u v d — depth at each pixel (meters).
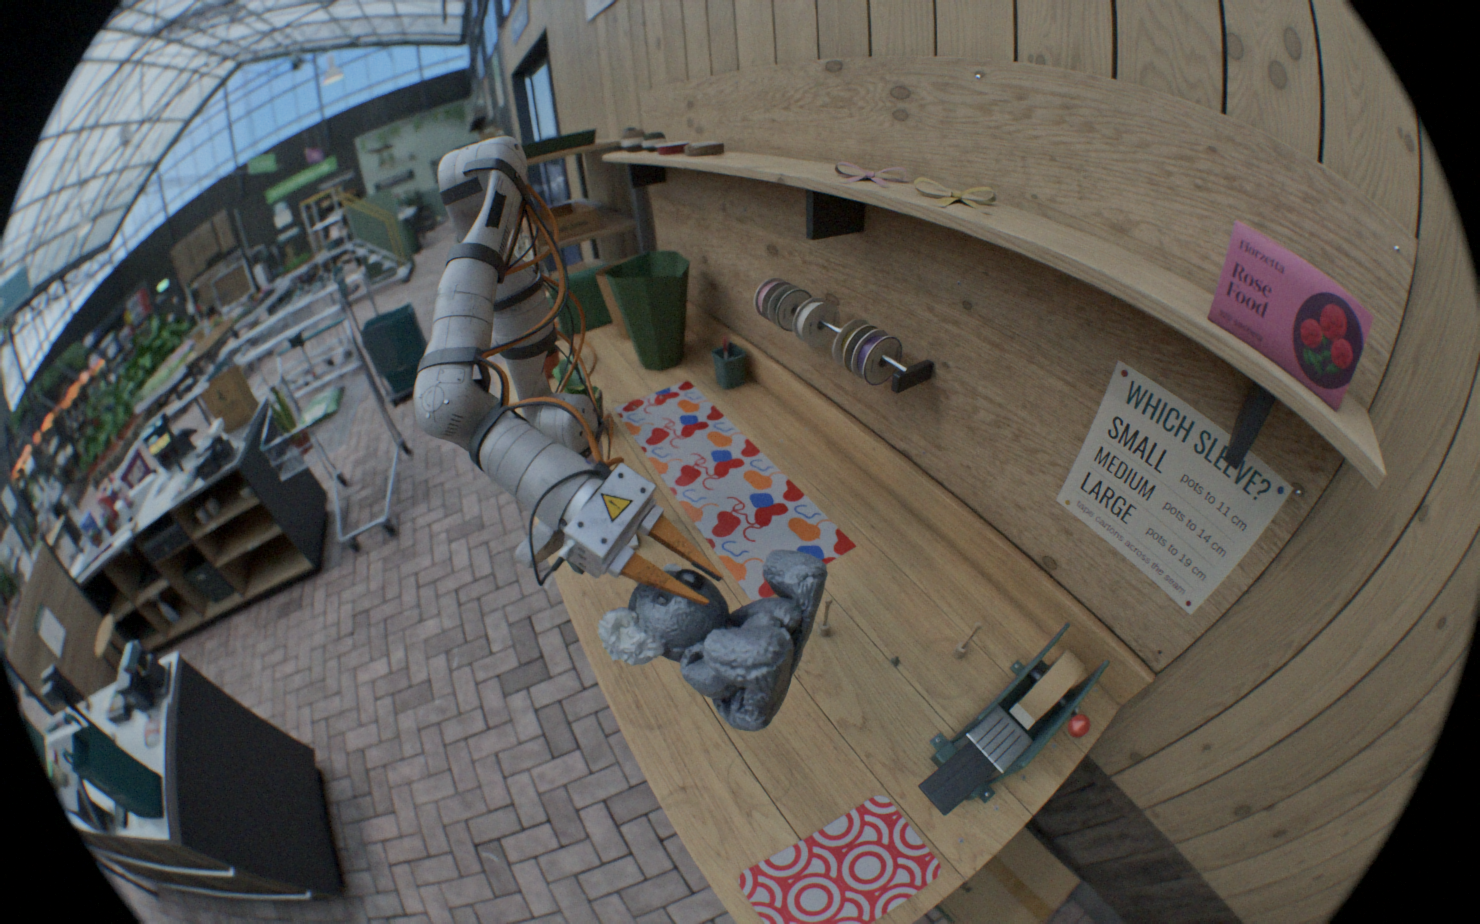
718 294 1.411
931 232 0.667
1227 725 0.373
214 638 1.476
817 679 0.706
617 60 1.362
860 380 0.989
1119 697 0.564
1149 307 0.302
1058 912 0.719
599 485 0.425
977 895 0.728
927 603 0.793
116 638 0.848
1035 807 0.477
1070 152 0.406
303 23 3.716
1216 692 0.402
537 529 0.425
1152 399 0.443
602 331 1.714
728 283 1.328
